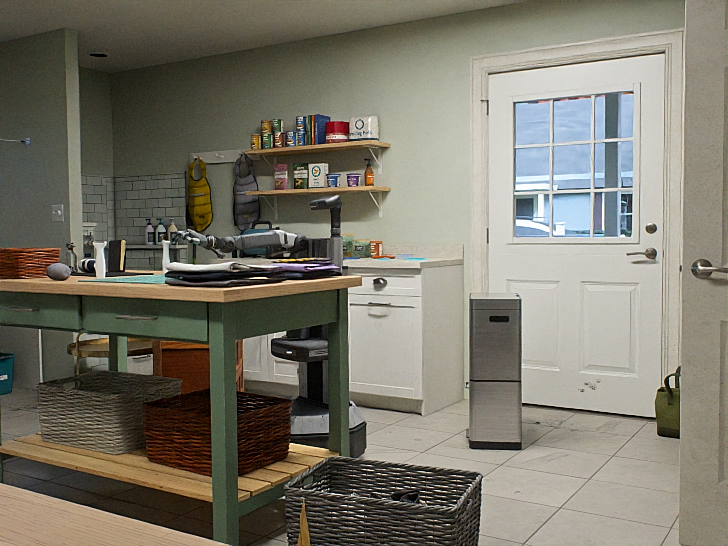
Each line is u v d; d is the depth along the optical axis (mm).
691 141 2527
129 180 6482
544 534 2732
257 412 2766
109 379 3494
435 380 4607
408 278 4487
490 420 3789
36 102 5303
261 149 5417
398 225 5153
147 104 6339
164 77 6222
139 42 5522
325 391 3605
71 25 5059
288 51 5560
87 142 6366
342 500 2397
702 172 2513
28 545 369
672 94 4198
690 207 2538
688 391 2570
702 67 2498
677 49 4172
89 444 3072
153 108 6305
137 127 6414
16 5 4609
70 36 5151
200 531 2787
